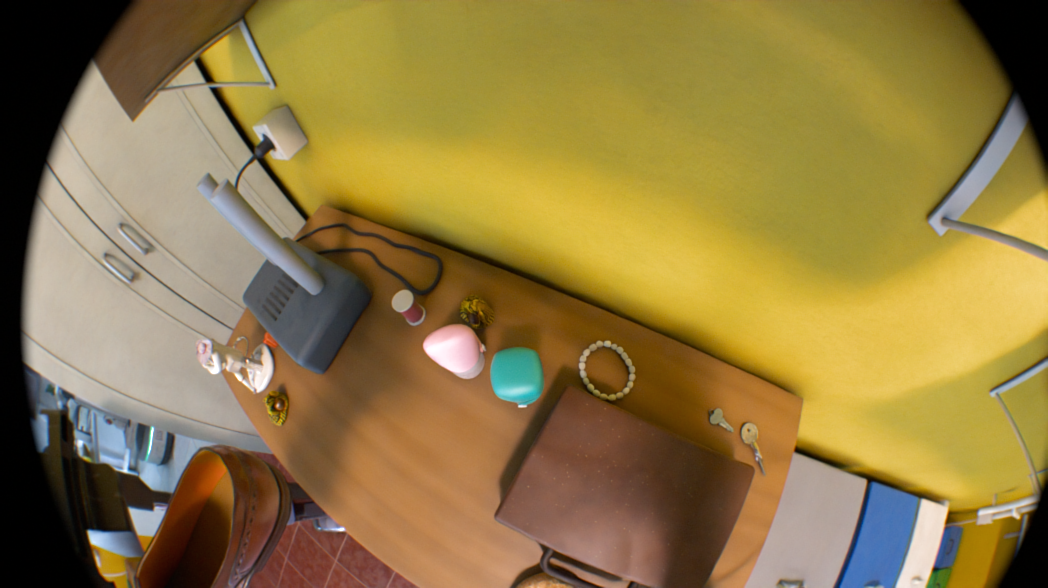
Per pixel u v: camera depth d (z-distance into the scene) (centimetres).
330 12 12.8
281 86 23.0
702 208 20.3
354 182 40.4
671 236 24.4
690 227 22.5
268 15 11.4
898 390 19.9
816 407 34.2
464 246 43.9
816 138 10.7
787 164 13.4
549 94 17.6
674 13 9.3
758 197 16.7
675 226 23.3
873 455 35.2
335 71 19.9
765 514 26.4
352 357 37.2
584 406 29.0
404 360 36.8
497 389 27.1
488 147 24.6
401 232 46.2
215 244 41.5
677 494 24.8
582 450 27.2
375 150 30.9
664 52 11.7
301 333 31.8
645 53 12.3
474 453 32.0
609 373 35.3
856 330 19.4
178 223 29.4
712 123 14.2
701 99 13.2
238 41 14.0
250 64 18.7
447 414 33.9
